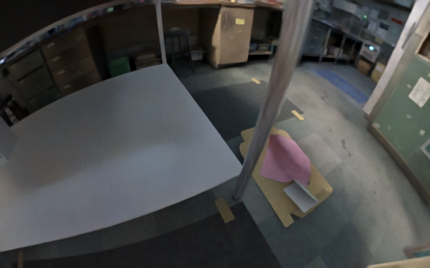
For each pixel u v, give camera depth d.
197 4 1.077
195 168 0.569
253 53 1.829
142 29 1.453
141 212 0.447
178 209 0.675
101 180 0.510
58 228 0.352
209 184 0.527
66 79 0.977
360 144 0.972
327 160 0.869
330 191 0.710
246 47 1.585
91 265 0.437
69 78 0.989
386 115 0.866
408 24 0.464
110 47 1.421
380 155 0.889
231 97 1.287
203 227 0.620
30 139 0.629
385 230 0.486
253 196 0.725
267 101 0.307
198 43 1.929
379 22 1.752
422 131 0.535
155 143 0.644
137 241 0.558
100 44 1.273
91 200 0.451
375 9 1.656
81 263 0.430
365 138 1.024
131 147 0.625
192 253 0.543
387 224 0.507
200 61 1.866
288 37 0.199
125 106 0.824
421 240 0.338
